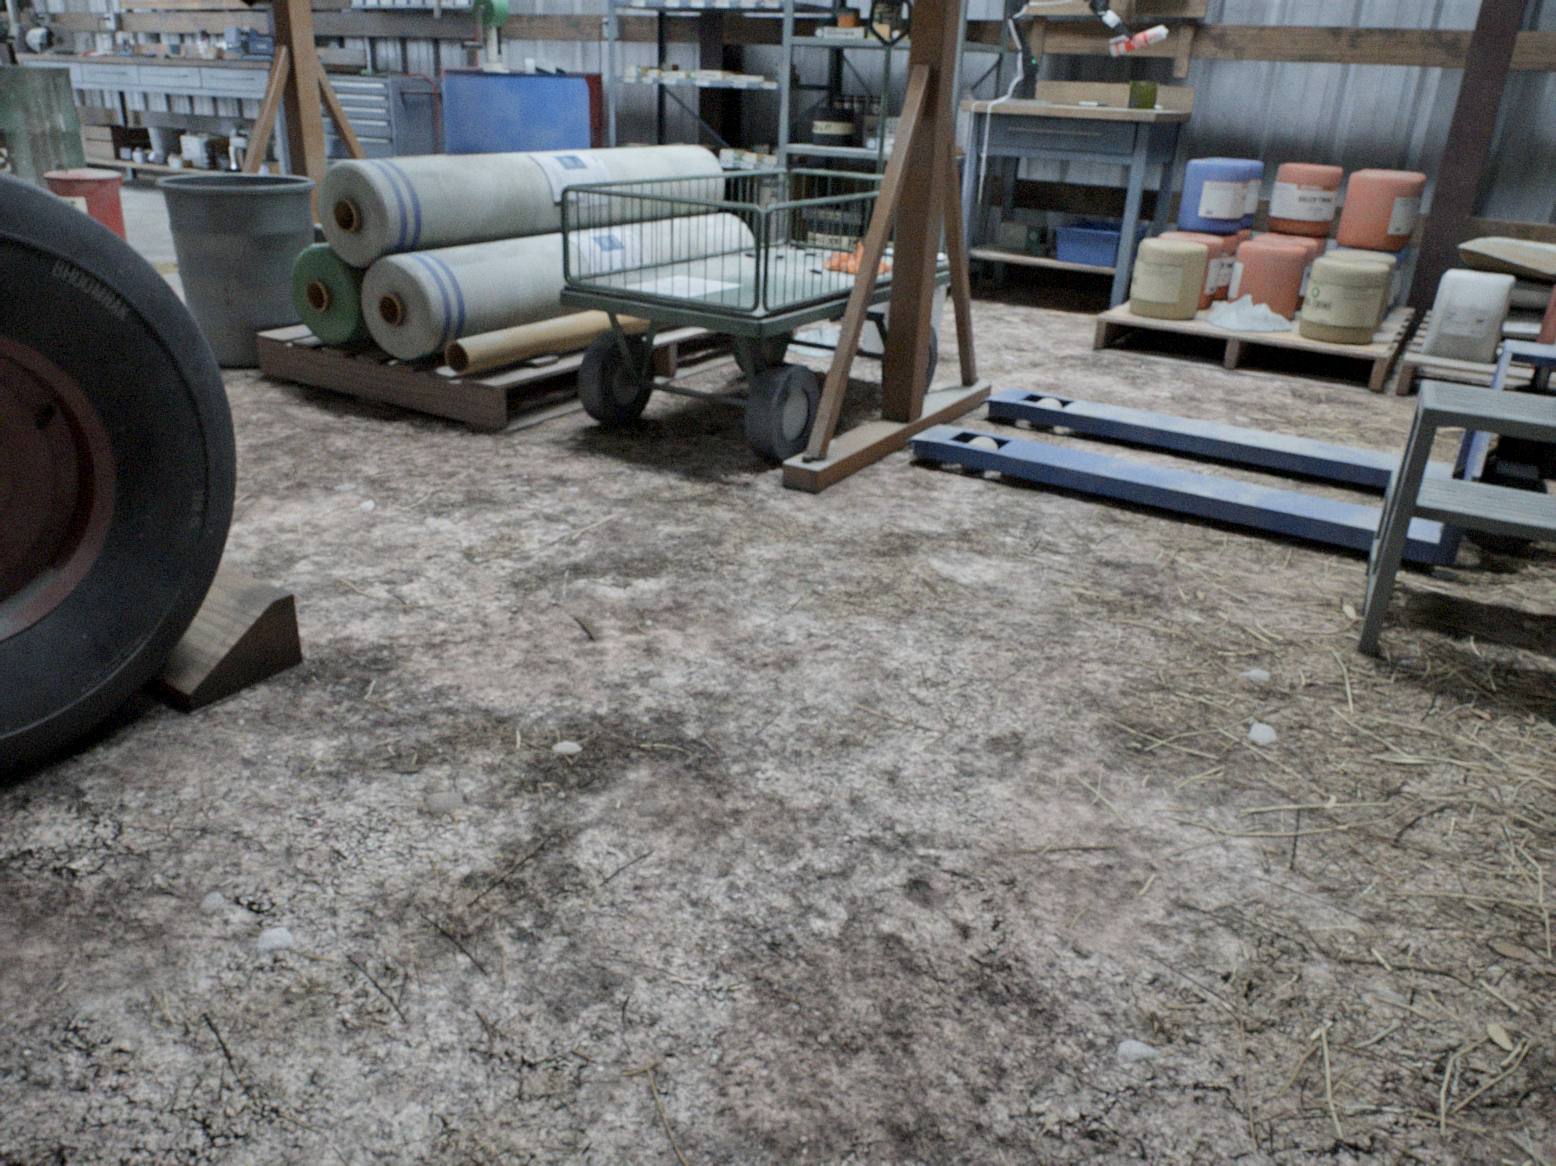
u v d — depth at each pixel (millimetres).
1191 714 1846
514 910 1351
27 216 1372
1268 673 1989
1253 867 1483
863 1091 1128
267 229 3501
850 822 1540
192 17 8288
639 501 2661
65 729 1571
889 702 1843
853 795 1598
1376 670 2016
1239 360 4223
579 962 1276
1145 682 1940
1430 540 2419
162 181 3501
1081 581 2331
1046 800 1606
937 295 4028
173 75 7420
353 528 2436
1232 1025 1227
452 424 3172
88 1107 1070
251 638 1787
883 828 1530
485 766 1627
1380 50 4642
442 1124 1072
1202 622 2172
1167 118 4740
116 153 8416
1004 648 2037
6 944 1261
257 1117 1069
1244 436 3110
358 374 3312
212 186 3385
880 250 2800
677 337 3688
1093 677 1950
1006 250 5381
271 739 1668
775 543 2454
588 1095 1110
